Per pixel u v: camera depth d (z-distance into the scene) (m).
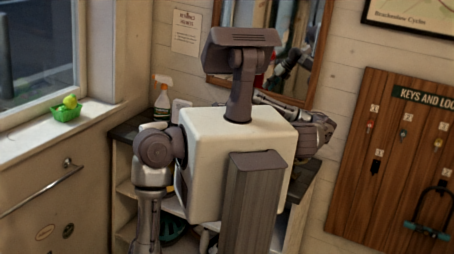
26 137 1.667
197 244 2.249
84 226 2.095
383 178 1.881
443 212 1.819
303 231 2.169
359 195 1.955
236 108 1.177
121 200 2.221
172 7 2.067
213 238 2.248
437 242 1.873
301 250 2.212
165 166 1.182
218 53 1.165
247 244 1.158
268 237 1.172
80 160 1.930
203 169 1.140
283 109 1.638
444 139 1.722
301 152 1.308
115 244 2.288
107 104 2.014
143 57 2.156
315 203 2.088
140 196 1.182
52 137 1.688
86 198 2.048
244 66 1.128
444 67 1.656
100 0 1.860
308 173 1.861
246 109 1.182
